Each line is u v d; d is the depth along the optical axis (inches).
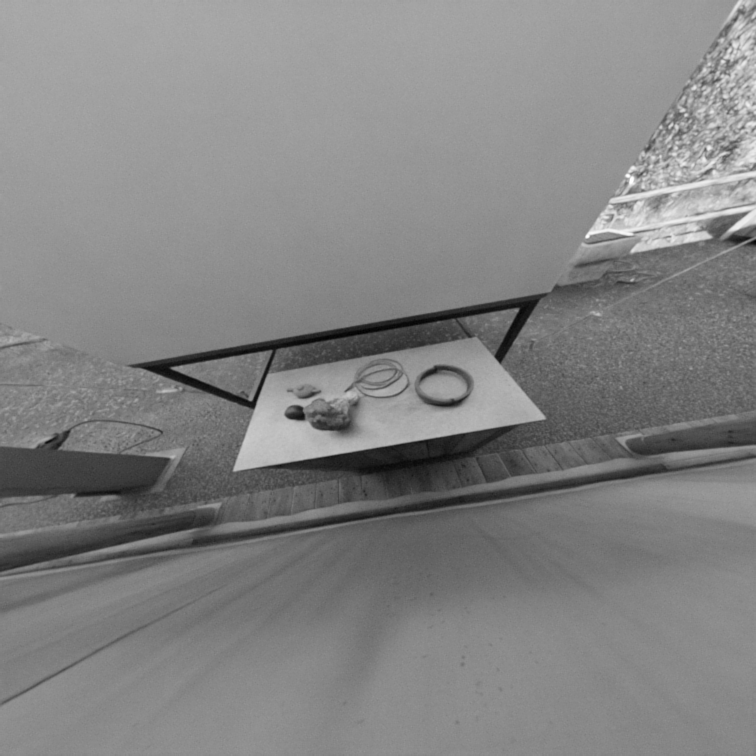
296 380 29.64
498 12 11.15
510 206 19.65
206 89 12.07
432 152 15.66
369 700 6.35
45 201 15.31
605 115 15.11
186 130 13.28
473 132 15.01
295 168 15.47
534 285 28.95
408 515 35.96
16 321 23.61
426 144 15.24
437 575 13.44
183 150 14.00
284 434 23.48
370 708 6.12
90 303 22.84
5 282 19.84
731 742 4.35
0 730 7.19
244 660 8.71
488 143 15.62
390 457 32.18
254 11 10.32
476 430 20.63
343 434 22.41
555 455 42.43
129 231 17.57
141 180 14.99
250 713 6.51
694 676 5.63
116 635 12.24
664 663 6.07
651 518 17.46
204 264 20.74
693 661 6.01
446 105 13.74
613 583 9.98
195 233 18.30
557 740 4.78
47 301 22.02
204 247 19.38
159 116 12.68
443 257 23.41
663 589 9.07
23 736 6.84
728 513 15.93
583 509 23.45
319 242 20.30
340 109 13.33
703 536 13.04
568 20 11.61
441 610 9.95
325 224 18.99
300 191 16.69
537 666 6.55
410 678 6.84
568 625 7.94
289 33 10.92
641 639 6.92
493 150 16.00
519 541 17.04
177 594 17.22
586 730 4.88
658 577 9.90
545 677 6.19
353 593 12.83
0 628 16.65
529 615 8.75
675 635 6.88
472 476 41.84
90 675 9.18
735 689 5.22
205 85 11.95
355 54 11.70
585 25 11.82
